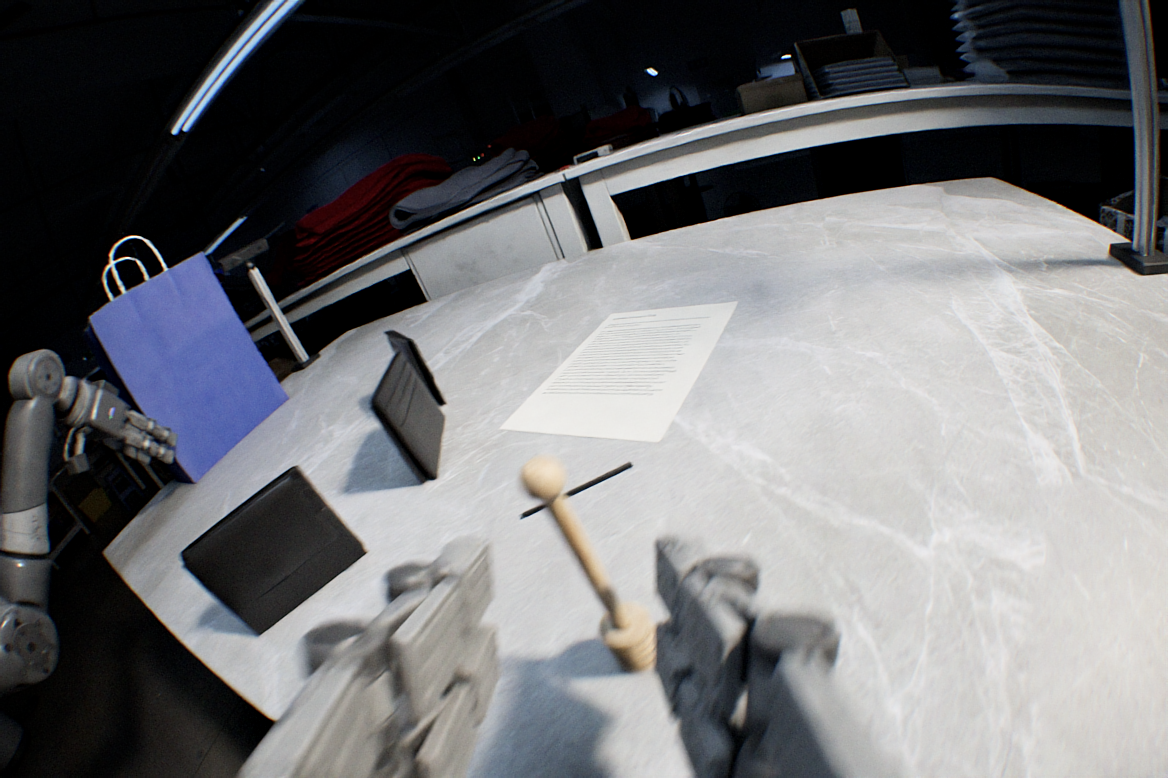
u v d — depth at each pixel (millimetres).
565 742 144
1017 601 114
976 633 115
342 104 7675
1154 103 123
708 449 262
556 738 146
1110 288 212
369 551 287
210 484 542
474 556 112
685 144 747
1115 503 112
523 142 1870
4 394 3850
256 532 231
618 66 8447
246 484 483
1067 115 437
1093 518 116
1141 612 74
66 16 1270
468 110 7242
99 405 370
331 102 5815
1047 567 116
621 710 149
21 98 1260
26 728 774
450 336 673
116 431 399
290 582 251
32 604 215
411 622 72
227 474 547
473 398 443
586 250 936
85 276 5588
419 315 915
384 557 276
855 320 320
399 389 341
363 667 58
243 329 686
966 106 532
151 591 337
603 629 157
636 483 259
